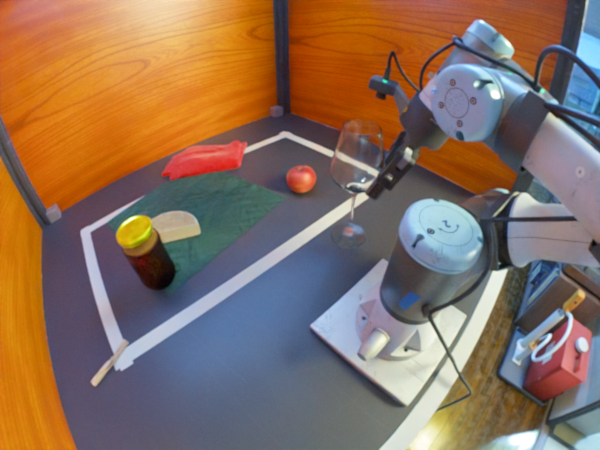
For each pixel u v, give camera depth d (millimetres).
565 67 299
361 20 628
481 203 281
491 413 840
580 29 226
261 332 388
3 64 298
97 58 497
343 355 346
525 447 652
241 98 917
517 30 354
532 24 319
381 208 604
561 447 569
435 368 329
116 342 351
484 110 147
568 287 845
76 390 273
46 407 206
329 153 796
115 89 586
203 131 881
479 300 410
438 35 504
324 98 901
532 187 2256
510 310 1251
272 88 987
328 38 745
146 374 320
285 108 1039
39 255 471
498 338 1134
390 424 275
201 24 653
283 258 499
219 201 627
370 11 591
